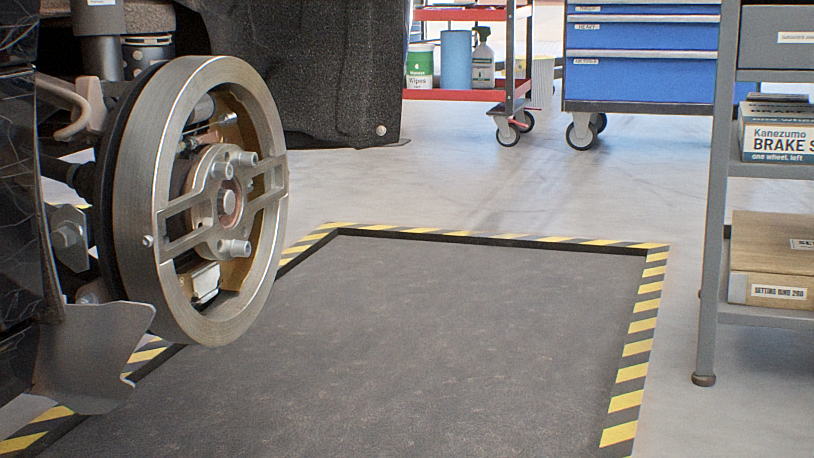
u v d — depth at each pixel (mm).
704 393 1718
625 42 3659
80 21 1242
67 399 804
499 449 1575
